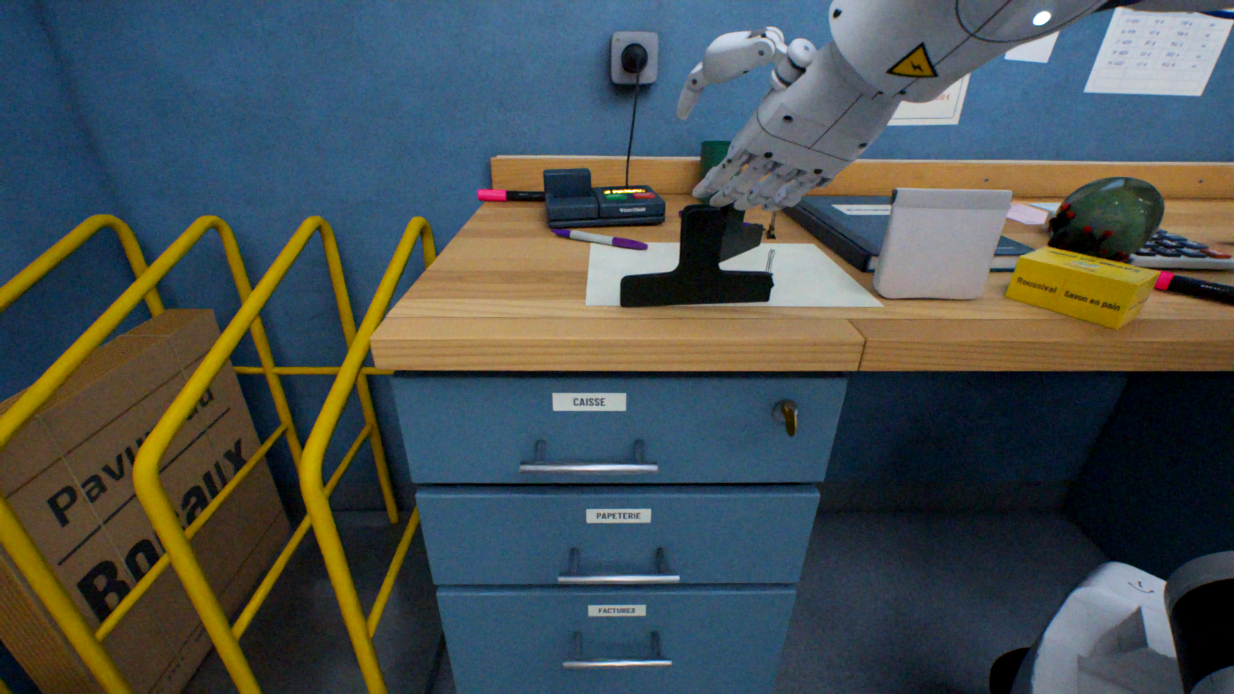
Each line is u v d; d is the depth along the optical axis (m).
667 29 0.889
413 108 0.935
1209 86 0.944
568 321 0.501
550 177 0.823
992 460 1.316
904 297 0.555
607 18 0.880
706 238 0.502
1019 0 0.226
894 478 1.336
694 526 0.601
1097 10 0.240
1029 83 0.936
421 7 0.867
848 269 0.639
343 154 0.967
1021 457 1.313
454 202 1.009
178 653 0.919
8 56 0.812
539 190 0.985
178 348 0.919
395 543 1.223
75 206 0.919
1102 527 1.278
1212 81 0.941
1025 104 0.951
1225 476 1.026
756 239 0.699
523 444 0.545
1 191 0.805
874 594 1.167
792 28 0.891
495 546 0.609
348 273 1.068
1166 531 1.134
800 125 0.342
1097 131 0.974
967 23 0.237
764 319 0.510
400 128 0.949
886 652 1.051
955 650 1.056
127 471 0.821
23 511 0.673
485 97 0.929
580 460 0.556
